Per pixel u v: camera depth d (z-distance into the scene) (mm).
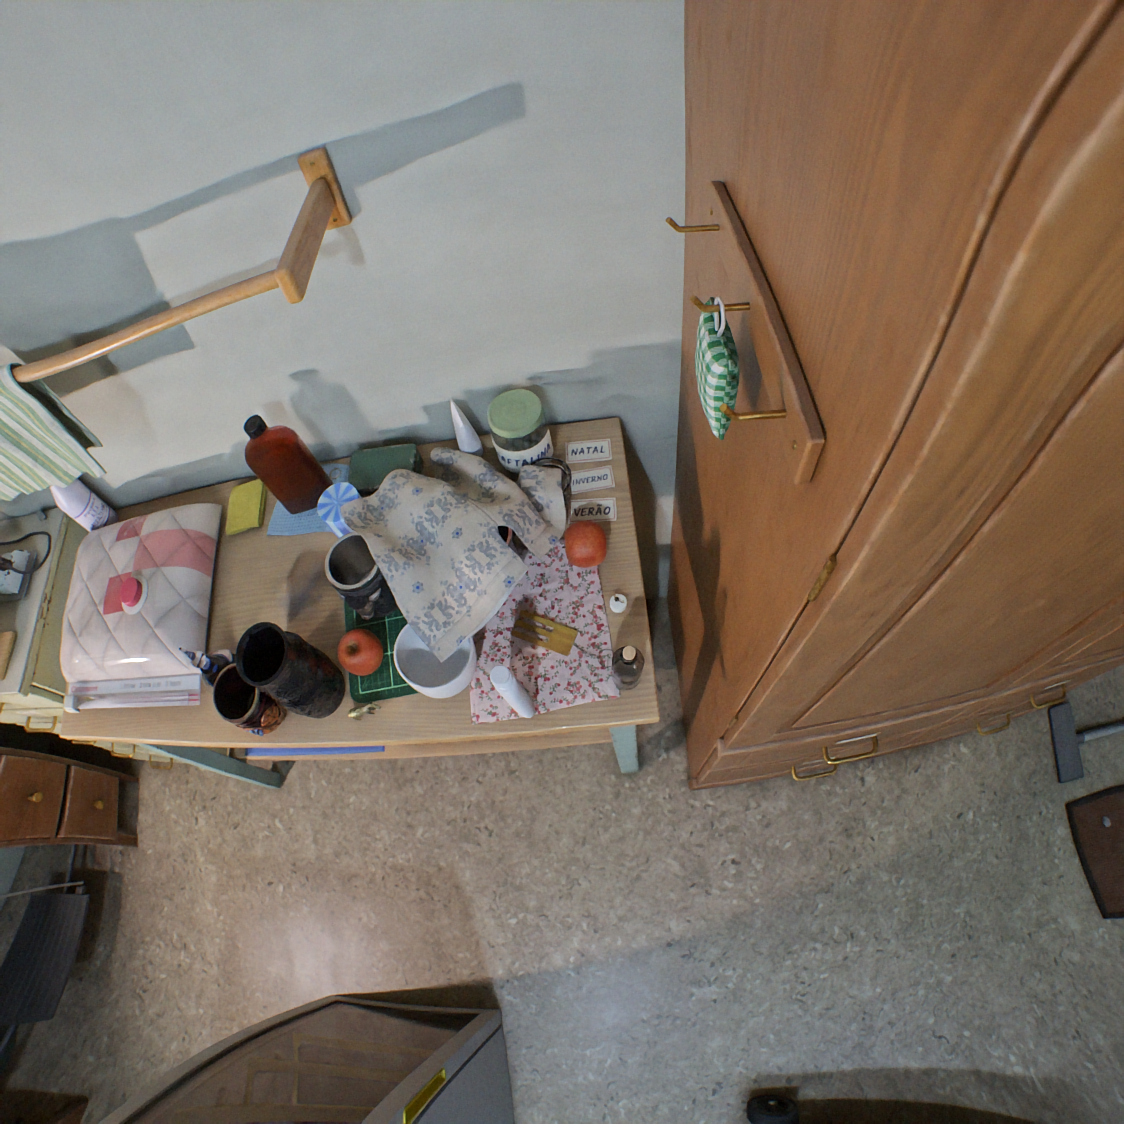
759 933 1354
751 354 507
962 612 464
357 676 879
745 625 684
